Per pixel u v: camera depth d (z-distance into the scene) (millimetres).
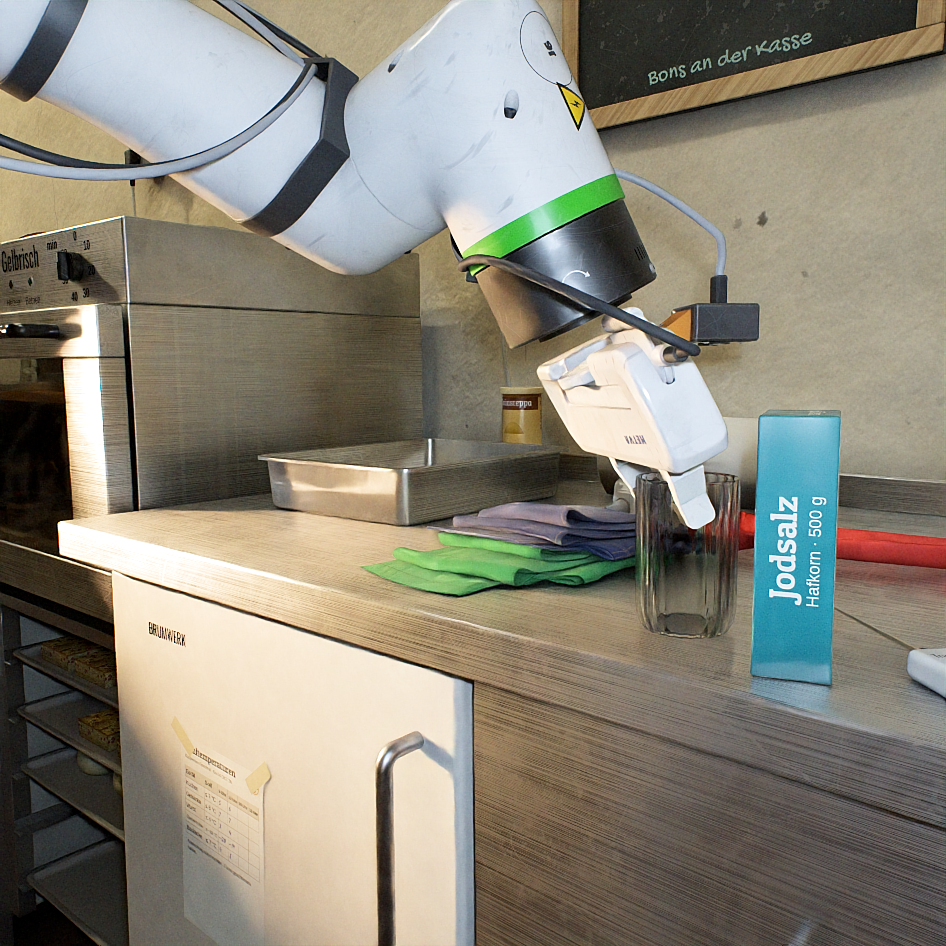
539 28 498
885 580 713
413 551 760
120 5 473
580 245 502
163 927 1019
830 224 1086
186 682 936
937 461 1033
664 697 504
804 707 454
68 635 1713
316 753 796
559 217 497
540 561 732
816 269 1102
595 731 564
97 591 1134
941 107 996
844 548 758
